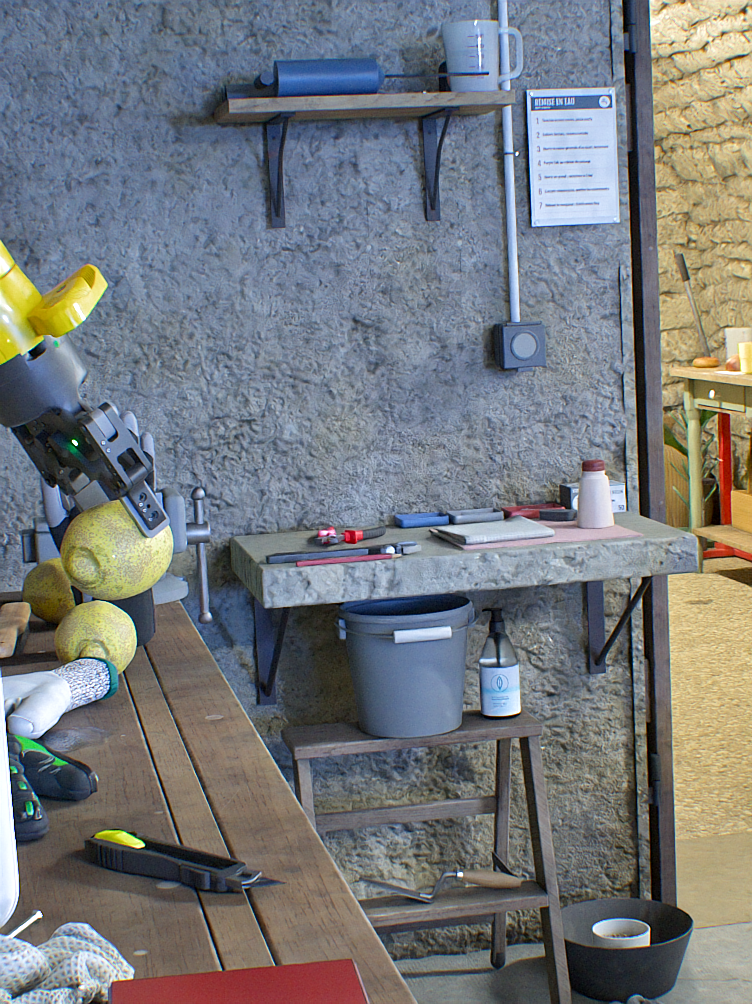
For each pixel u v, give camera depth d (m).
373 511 3.296
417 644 2.971
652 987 3.160
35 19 3.087
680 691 5.396
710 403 7.065
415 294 3.275
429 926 3.275
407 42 3.223
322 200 3.222
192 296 3.203
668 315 8.600
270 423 3.246
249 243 3.211
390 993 0.961
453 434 3.312
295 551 2.966
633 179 3.393
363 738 3.021
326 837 3.352
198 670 1.771
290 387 3.248
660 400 3.420
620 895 3.482
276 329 3.238
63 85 3.111
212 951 1.034
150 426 3.208
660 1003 3.071
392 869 3.385
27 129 3.109
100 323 3.175
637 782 3.454
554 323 3.319
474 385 3.304
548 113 3.267
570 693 3.419
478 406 3.309
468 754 3.381
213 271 3.204
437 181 3.206
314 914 1.085
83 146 3.131
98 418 1.306
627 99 3.368
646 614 3.503
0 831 1.068
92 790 1.341
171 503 2.149
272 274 3.229
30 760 1.355
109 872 1.180
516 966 3.357
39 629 2.021
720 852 3.931
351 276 3.238
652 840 3.563
